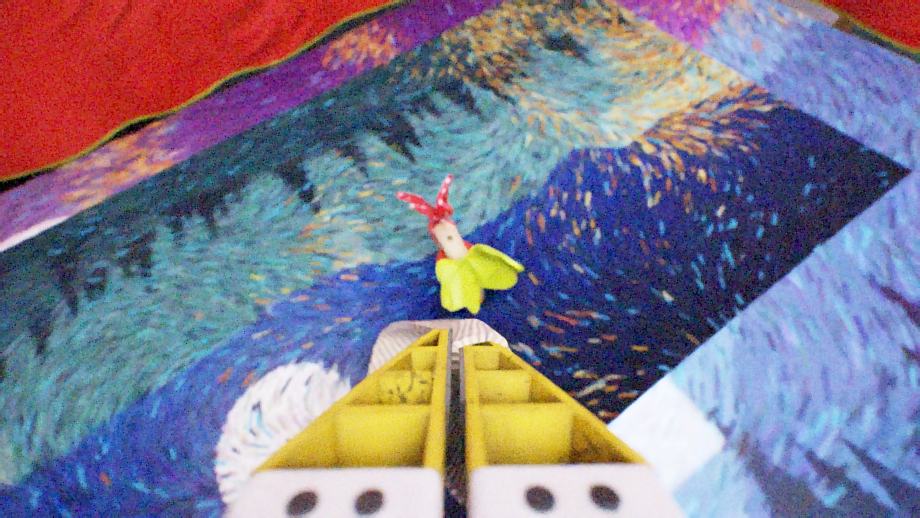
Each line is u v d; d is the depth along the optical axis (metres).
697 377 0.273
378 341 0.295
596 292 0.311
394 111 0.441
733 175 0.353
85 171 0.444
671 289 0.306
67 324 0.345
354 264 0.346
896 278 0.294
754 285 0.301
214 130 0.457
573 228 0.342
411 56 0.489
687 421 0.261
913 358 0.266
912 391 0.256
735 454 0.249
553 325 0.301
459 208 0.365
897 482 0.234
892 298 0.287
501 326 0.305
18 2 0.356
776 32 0.445
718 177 0.354
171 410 0.298
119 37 0.403
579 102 0.419
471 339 0.104
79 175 0.441
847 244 0.311
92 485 0.277
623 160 0.374
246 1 0.443
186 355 0.319
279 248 0.363
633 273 0.316
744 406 0.262
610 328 0.296
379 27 0.530
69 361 0.327
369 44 0.512
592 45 0.464
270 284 0.344
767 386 0.266
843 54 0.417
